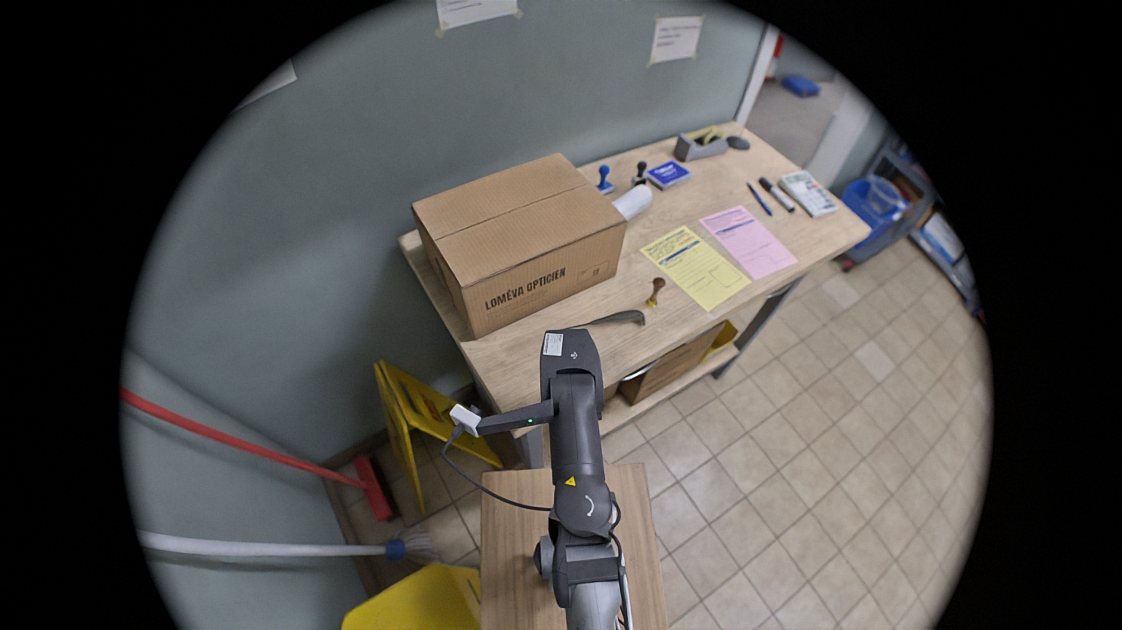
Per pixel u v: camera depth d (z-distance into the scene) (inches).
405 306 40.72
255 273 28.14
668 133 40.26
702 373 56.48
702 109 39.56
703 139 37.70
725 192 36.49
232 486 32.65
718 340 58.57
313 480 51.25
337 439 53.06
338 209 28.23
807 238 34.23
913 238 87.13
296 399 42.16
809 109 113.06
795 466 60.84
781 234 34.25
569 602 15.44
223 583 25.08
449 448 60.95
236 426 38.39
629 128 37.03
